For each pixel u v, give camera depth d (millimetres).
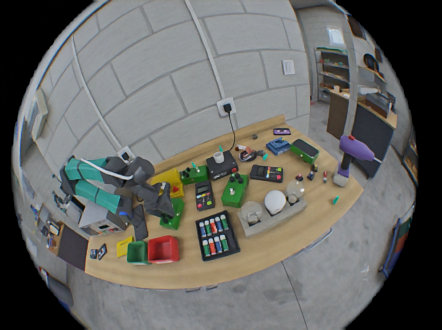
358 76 448
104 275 291
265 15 265
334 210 271
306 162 441
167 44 334
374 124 515
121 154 581
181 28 295
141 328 394
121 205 390
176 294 812
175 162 694
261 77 511
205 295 776
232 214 406
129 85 400
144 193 363
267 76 509
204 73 461
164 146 640
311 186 366
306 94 599
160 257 347
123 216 385
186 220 440
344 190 291
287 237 290
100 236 478
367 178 817
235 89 535
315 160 431
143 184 364
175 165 707
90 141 476
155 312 629
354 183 280
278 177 426
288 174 439
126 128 518
